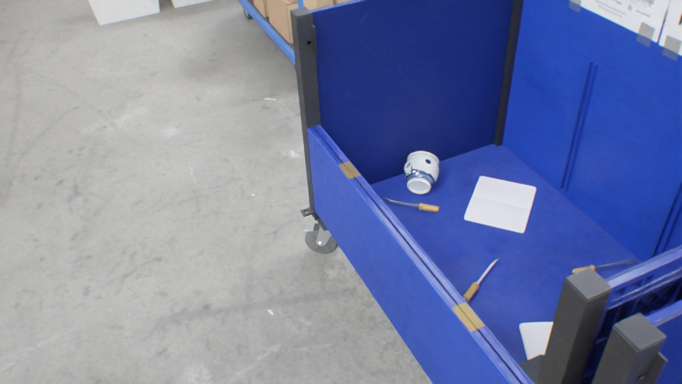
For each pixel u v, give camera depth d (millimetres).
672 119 1694
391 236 1617
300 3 2997
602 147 1971
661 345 898
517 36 2176
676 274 1056
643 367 918
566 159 2126
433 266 1521
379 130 2185
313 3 3229
